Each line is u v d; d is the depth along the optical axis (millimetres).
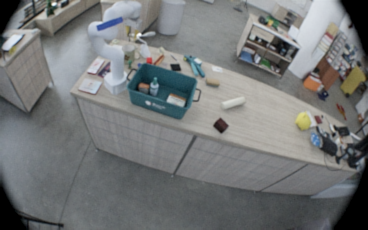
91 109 1144
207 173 1531
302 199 1807
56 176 1451
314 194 1742
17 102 1536
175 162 1475
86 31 3108
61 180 1447
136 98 998
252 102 1297
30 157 1449
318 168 1154
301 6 6134
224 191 1781
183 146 1232
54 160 1548
